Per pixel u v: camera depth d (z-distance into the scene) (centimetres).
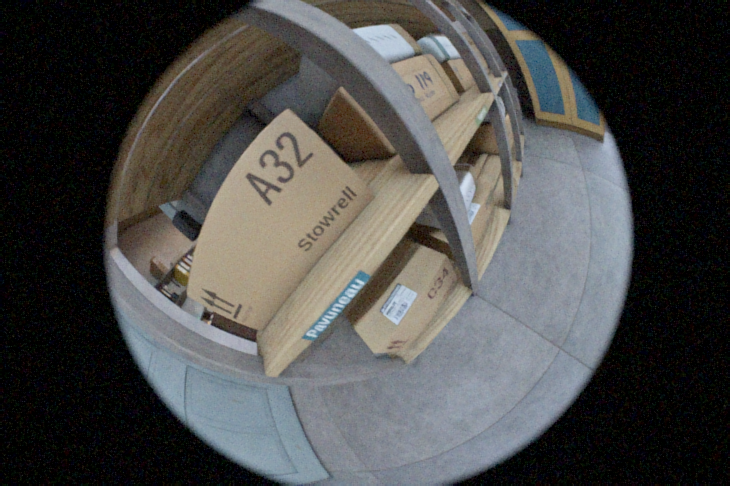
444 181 15.8
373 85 8.3
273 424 29.3
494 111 21.9
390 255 50.2
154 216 71.7
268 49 9.8
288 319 16.8
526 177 53.5
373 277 49.4
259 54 9.6
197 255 11.1
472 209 44.4
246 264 15.2
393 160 23.6
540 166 46.4
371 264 14.6
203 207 30.6
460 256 28.7
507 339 31.0
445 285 43.4
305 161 14.1
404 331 37.5
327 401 52.7
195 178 27.6
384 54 13.6
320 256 19.7
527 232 44.8
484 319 42.4
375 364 33.2
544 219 39.1
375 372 29.6
